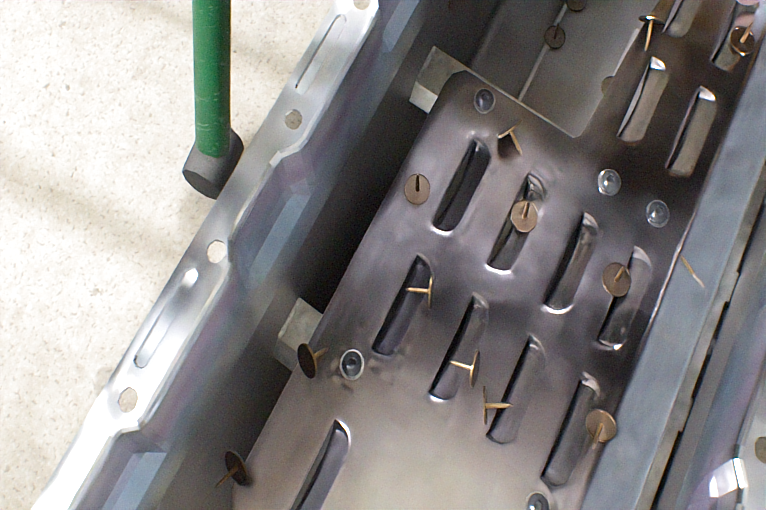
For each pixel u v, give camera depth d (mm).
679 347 398
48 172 559
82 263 537
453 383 414
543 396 411
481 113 462
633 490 373
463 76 470
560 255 435
